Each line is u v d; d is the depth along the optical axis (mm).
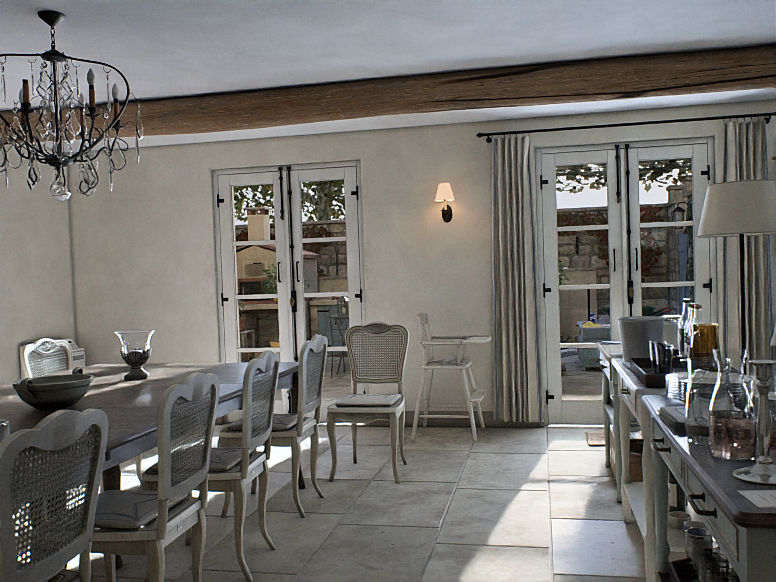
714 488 1512
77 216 6584
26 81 2973
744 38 3903
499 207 5710
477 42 3813
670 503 3130
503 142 5743
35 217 6147
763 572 1364
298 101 4541
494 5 3288
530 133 5766
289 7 3226
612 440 4444
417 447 5329
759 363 1531
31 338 6059
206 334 6383
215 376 2678
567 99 4268
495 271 5771
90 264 6578
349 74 4336
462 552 3308
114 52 3769
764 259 5398
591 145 5726
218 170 6350
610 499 3988
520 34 3707
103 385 3684
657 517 2547
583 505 3903
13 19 3255
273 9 3243
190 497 2737
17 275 5917
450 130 5890
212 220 6342
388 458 5039
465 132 5867
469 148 5866
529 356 5708
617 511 3789
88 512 2012
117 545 2391
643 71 4116
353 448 4884
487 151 5838
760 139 5319
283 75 4308
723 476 1575
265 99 4587
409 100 4408
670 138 5578
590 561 3158
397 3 3223
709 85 4099
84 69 4049
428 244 5963
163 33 3507
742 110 5454
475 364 5927
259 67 4128
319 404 4153
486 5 3285
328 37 3650
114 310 6549
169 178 6392
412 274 6000
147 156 6424
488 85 4291
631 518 3677
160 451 2349
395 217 6008
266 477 3389
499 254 5791
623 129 5627
